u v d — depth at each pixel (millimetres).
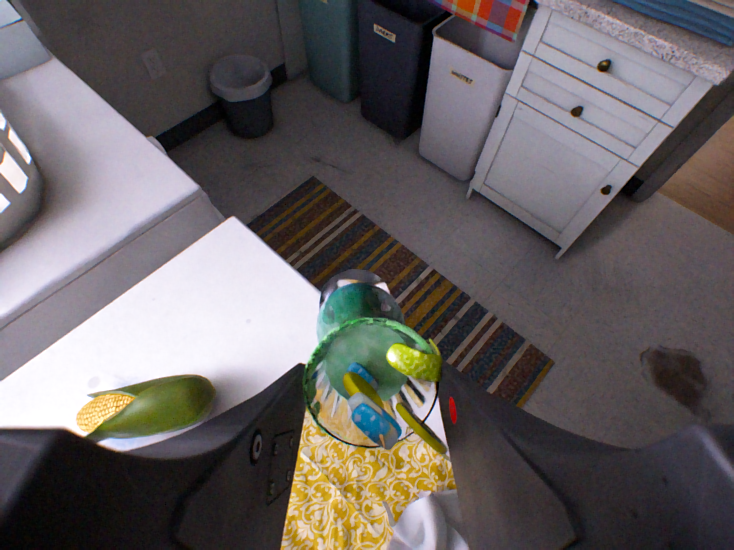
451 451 128
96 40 1470
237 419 91
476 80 1497
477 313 1602
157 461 52
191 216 653
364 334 159
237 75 1957
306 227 1779
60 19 1355
